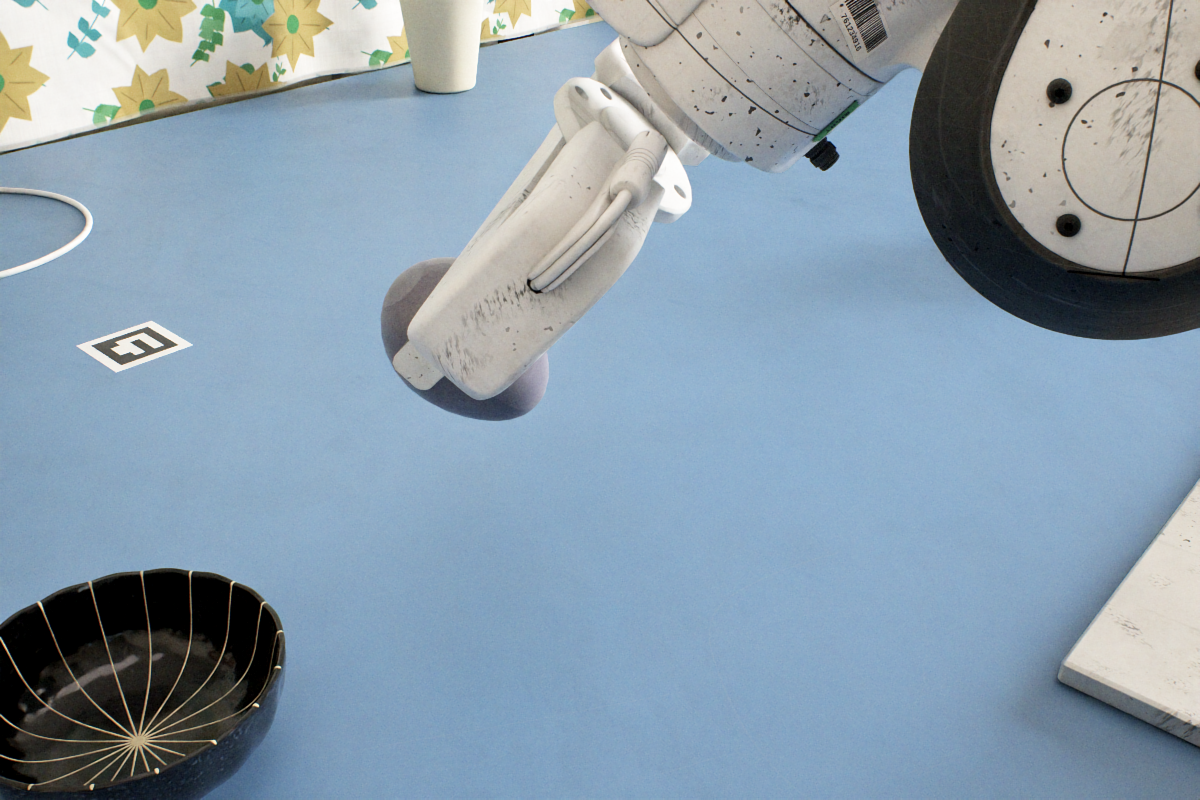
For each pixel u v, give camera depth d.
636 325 0.739
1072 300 0.277
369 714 0.439
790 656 0.471
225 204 0.920
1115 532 0.550
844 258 0.843
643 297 0.777
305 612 0.490
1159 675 0.448
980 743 0.431
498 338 0.359
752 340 0.723
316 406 0.642
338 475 0.582
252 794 0.404
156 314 0.741
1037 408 0.654
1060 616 0.496
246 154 1.033
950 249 0.295
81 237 0.844
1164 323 0.281
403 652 0.469
